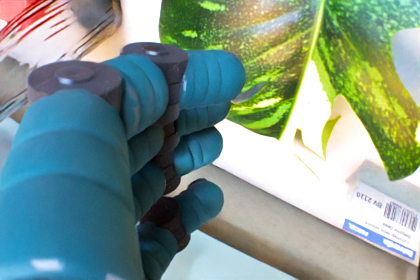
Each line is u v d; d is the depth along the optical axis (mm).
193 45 248
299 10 201
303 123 250
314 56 213
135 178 90
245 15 214
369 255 433
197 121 90
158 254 96
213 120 92
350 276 410
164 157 97
